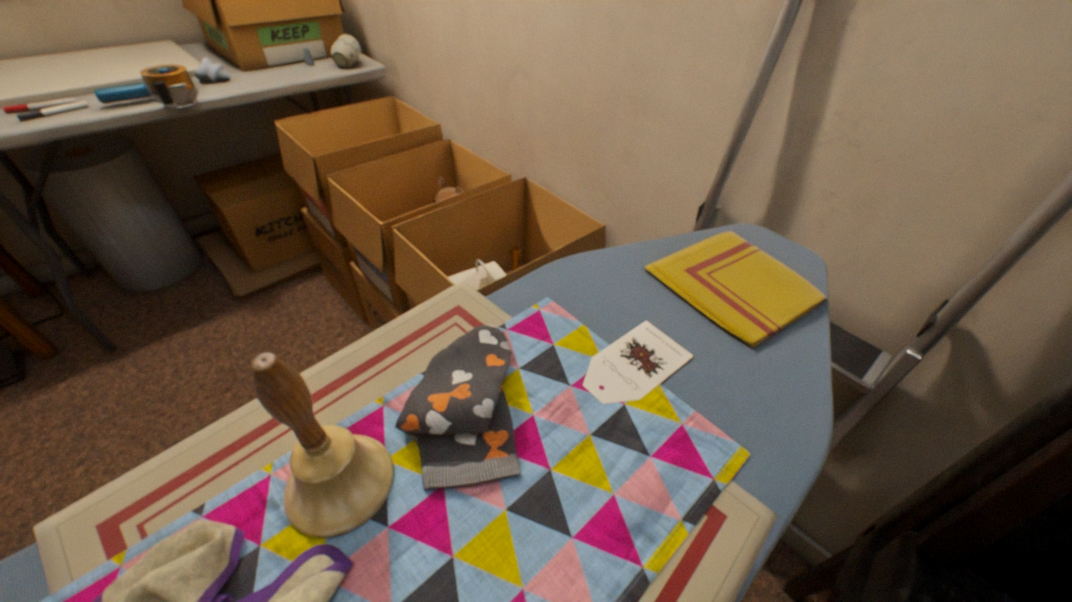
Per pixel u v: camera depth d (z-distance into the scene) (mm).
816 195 754
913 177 647
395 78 1634
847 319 809
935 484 676
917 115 613
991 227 609
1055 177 545
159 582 273
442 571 314
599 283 555
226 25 1340
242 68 1423
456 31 1259
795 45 681
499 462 367
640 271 577
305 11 1442
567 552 328
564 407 419
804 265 607
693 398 436
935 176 628
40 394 1369
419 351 459
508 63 1162
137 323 1596
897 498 894
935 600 568
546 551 328
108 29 1487
